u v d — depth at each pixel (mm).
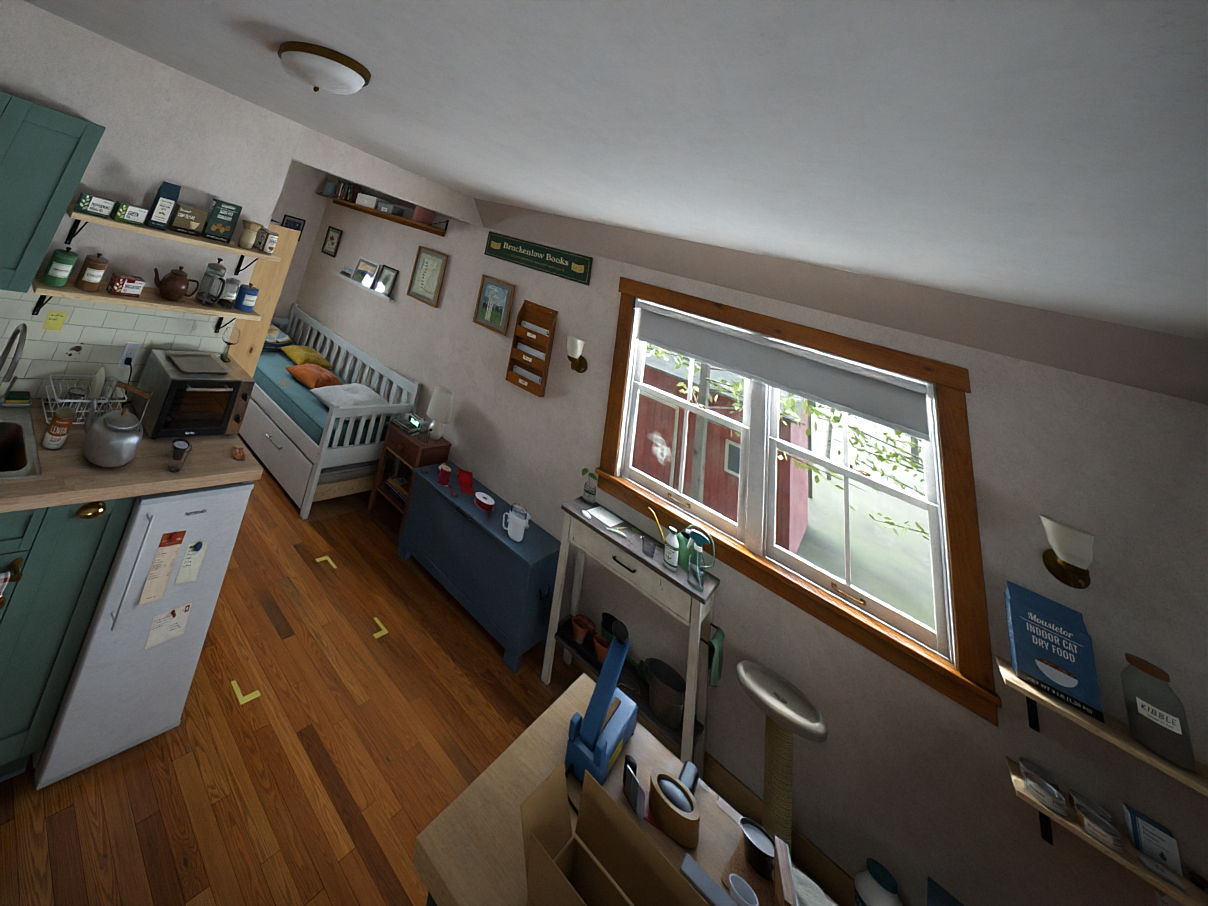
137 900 1178
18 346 1610
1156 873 1225
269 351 4404
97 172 2102
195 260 2375
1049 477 1728
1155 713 1334
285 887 1287
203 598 1687
